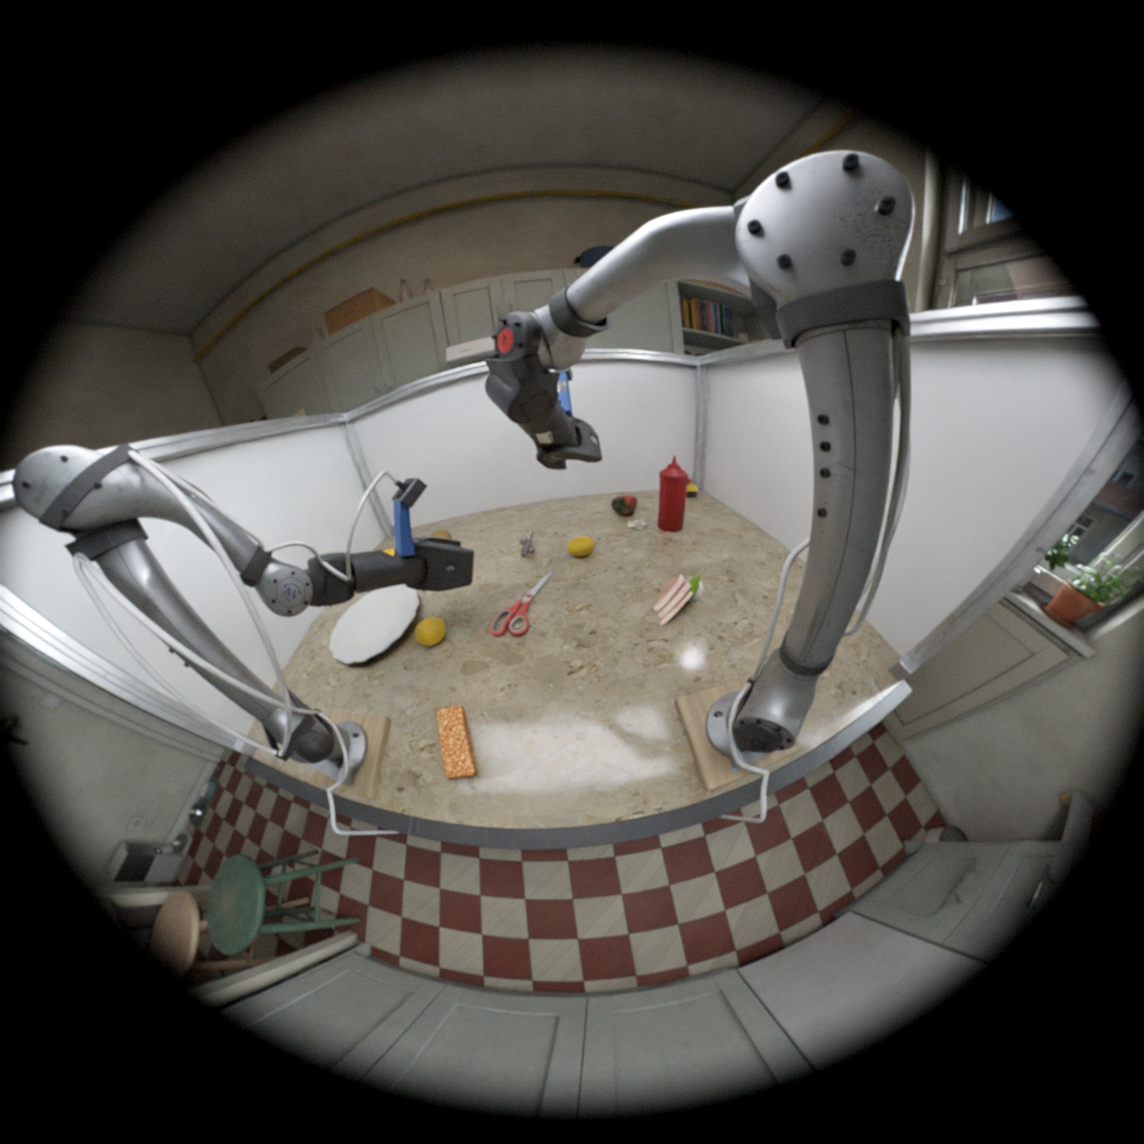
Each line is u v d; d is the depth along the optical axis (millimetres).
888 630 265
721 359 501
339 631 451
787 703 143
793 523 538
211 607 201
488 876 411
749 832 444
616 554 629
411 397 635
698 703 286
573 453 364
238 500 265
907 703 439
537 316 125
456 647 430
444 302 574
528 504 1001
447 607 526
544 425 276
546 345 147
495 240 453
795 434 422
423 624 414
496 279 532
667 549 627
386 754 248
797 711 137
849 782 428
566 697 338
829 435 66
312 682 344
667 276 65
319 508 564
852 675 249
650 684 339
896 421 163
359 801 176
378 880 300
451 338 727
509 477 929
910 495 188
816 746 189
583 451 373
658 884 361
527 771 247
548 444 336
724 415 672
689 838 494
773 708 149
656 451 907
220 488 211
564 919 276
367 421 646
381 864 364
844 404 50
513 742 282
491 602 527
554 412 261
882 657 247
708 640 387
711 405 715
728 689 292
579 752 266
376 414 639
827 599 103
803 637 127
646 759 247
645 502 906
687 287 605
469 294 572
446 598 553
